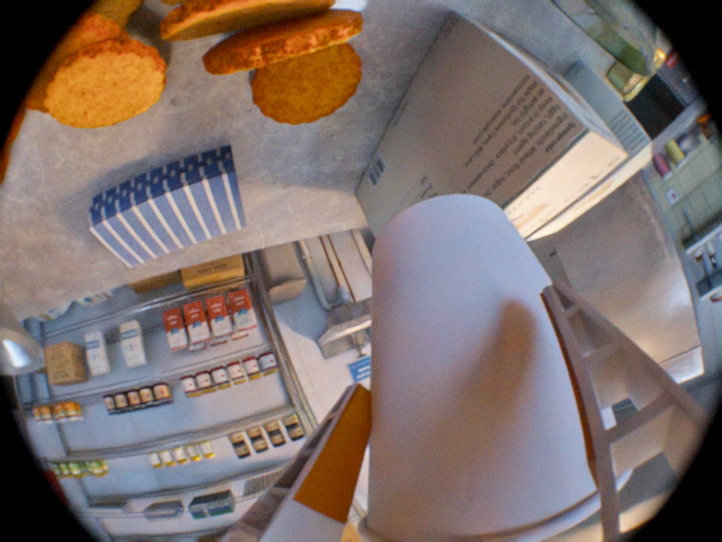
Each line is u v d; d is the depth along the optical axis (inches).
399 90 6.35
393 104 6.80
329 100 5.59
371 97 6.30
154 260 8.29
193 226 6.61
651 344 31.16
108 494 28.59
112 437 37.51
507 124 4.39
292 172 7.91
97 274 6.88
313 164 7.98
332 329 56.24
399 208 8.25
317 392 62.77
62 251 4.88
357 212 11.97
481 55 4.16
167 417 46.87
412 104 6.42
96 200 4.52
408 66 5.62
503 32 4.87
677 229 35.65
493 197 5.26
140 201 4.89
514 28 4.72
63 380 29.50
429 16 4.23
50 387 32.24
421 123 6.40
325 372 65.56
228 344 59.96
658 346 29.56
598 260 41.30
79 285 6.61
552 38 5.04
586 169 4.77
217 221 6.96
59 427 28.59
